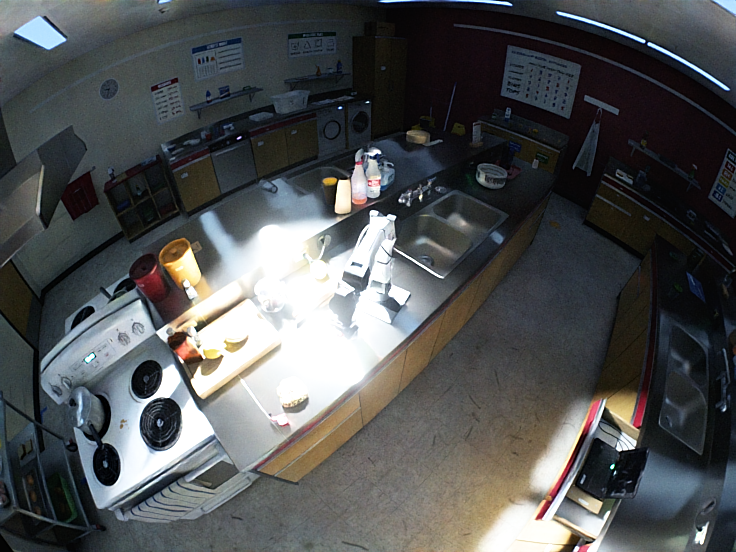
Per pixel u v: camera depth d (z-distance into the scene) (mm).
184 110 2976
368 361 1078
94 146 2176
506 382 1904
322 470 1449
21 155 1243
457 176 2208
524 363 2012
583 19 1838
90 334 752
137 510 538
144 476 601
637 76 2163
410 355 1442
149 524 882
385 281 1150
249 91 3406
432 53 4268
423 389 1890
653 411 785
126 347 879
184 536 915
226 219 1752
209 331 1080
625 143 2839
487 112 4272
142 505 565
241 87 3438
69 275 2467
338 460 1506
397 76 4768
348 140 4823
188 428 796
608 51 2272
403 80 4932
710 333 1022
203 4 1852
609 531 463
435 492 1352
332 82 4541
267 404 920
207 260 1249
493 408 1760
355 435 1638
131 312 891
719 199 1896
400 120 5521
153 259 1019
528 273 2747
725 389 615
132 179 2859
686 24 552
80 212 2316
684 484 455
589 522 592
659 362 964
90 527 546
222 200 3682
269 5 2846
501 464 1454
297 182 2190
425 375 1971
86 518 580
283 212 1541
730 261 1711
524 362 2018
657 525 380
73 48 1006
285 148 3999
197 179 3192
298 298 1294
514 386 1874
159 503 622
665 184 2594
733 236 1838
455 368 2009
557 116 3445
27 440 551
